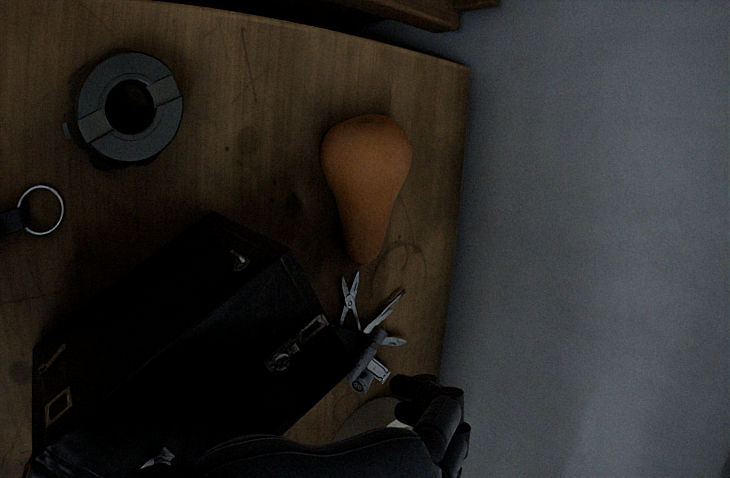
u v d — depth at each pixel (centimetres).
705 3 25.7
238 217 29.5
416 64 37.3
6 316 20.3
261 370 20.4
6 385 20.6
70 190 21.8
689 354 29.3
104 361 17.5
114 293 23.2
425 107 39.1
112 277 24.5
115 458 16.0
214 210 28.3
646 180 31.4
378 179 28.9
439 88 39.8
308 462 14.5
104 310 21.8
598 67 33.4
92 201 22.9
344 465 15.1
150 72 19.8
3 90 18.2
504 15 39.8
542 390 40.3
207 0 43.5
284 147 30.8
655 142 30.5
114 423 15.8
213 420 19.0
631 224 32.8
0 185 19.1
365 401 41.8
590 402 36.3
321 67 31.3
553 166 37.9
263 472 13.5
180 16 23.8
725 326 27.0
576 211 36.6
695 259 28.8
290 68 29.7
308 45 30.2
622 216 33.3
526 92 39.2
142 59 19.3
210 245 23.6
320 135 32.5
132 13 21.9
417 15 39.0
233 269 20.3
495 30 40.9
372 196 29.9
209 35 25.4
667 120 29.5
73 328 21.4
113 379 16.2
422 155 40.1
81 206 22.5
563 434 38.5
